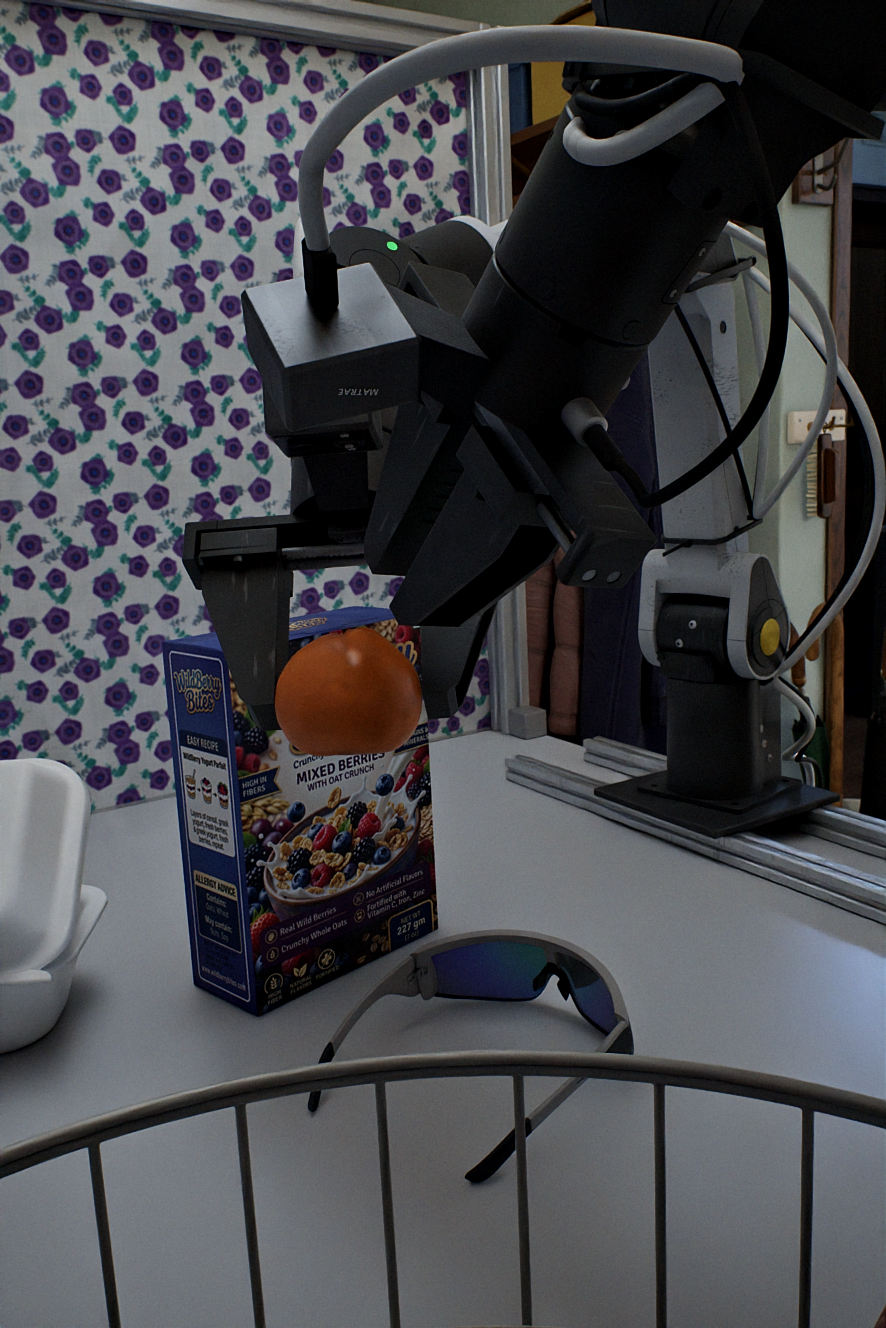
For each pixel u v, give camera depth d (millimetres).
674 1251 427
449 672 472
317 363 319
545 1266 422
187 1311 409
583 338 345
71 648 948
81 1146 297
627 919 714
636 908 730
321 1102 533
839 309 2069
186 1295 417
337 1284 419
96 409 933
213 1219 457
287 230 998
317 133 279
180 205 947
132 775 990
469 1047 575
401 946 689
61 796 604
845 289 2070
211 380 980
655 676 1944
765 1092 303
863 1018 584
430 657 476
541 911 732
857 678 5183
